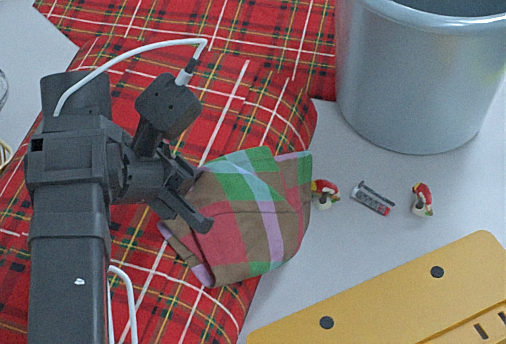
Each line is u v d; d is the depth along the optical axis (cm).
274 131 105.4
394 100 111.1
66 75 79.0
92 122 77.4
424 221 113.8
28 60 130.2
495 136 122.6
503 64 108.2
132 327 71.0
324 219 113.8
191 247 93.5
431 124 113.4
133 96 106.2
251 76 108.5
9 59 130.3
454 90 108.0
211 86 107.4
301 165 107.6
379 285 105.6
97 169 70.5
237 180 97.9
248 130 104.1
